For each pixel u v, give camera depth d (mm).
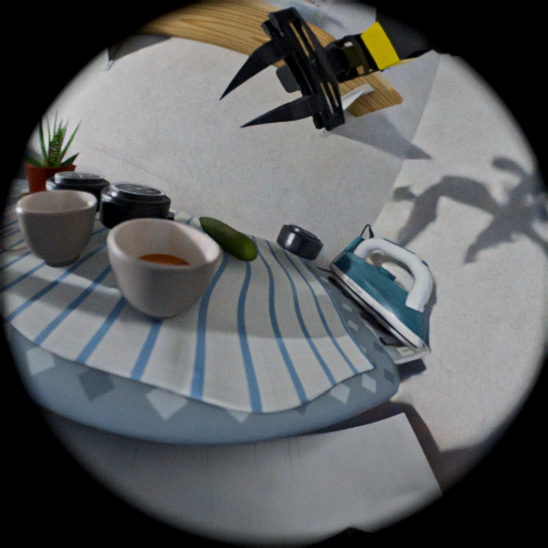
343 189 460
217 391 80
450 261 294
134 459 66
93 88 137
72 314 64
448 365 237
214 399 75
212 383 83
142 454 74
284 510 68
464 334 228
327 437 159
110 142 238
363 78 195
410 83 288
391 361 171
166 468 74
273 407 85
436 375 253
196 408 68
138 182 316
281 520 58
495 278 190
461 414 163
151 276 69
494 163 177
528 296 118
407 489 82
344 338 178
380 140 396
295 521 58
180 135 293
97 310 79
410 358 212
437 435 181
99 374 53
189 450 100
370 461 129
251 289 193
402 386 315
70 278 80
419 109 344
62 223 63
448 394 209
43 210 64
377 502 73
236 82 101
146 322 96
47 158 80
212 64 215
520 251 141
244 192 406
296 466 117
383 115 353
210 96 262
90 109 166
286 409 87
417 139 391
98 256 117
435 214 343
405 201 438
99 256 117
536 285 104
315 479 105
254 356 116
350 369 137
